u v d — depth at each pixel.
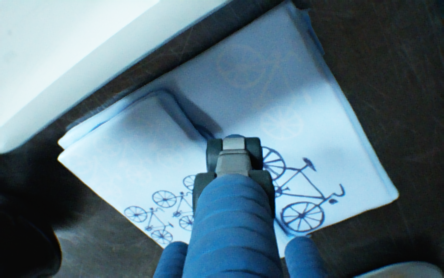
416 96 0.237
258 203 0.073
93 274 0.405
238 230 0.059
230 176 0.082
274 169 0.278
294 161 0.269
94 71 0.125
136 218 0.305
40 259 0.305
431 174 0.277
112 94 0.256
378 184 0.271
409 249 0.337
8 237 0.286
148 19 0.113
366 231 0.323
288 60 0.217
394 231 0.321
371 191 0.278
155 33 0.116
